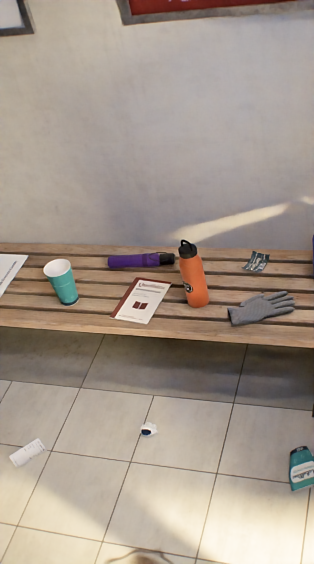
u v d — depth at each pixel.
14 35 1.949
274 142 2.011
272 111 1.936
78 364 2.629
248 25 1.768
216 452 2.190
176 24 1.819
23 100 2.139
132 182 2.270
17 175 2.385
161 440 2.269
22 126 2.217
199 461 2.175
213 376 2.452
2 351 2.770
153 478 2.156
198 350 2.570
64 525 2.079
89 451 2.287
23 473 2.264
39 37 1.957
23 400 2.530
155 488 2.125
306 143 1.984
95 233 2.497
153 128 2.088
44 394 2.535
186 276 2.033
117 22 1.859
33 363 2.680
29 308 2.302
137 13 1.813
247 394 2.357
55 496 2.169
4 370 2.678
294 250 2.267
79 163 2.270
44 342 2.766
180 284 2.239
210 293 2.172
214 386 2.414
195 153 2.116
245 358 2.493
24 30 1.929
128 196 2.321
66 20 1.895
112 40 1.904
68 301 2.234
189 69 1.908
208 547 1.936
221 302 2.137
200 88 1.943
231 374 2.444
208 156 2.111
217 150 2.086
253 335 1.988
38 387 2.570
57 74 2.034
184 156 2.135
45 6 1.879
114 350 2.654
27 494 2.194
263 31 1.769
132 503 2.097
